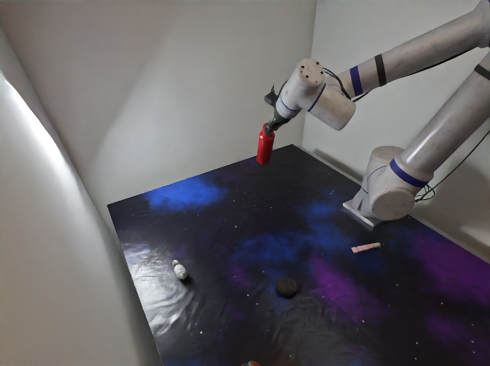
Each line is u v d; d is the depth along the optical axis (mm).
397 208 1093
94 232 1261
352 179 1622
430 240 1243
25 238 468
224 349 953
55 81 1312
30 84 1242
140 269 1234
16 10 1123
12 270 379
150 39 1385
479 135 1196
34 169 707
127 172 1736
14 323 331
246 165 1805
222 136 1892
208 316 1047
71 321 516
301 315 1024
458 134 886
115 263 1545
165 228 1418
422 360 886
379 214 1132
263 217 1429
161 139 1711
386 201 1084
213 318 1039
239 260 1233
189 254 1279
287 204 1491
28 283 410
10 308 336
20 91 953
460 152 1284
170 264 1243
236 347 955
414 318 988
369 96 1580
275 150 1922
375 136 1643
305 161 1793
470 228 1370
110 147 1601
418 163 983
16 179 546
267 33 1626
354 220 1368
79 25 1235
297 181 1638
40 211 610
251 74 1728
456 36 845
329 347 934
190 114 1701
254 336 979
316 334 969
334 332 970
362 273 1140
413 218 1351
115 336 811
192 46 1488
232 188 1631
